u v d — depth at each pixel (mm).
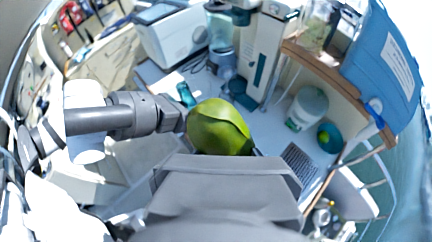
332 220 718
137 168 1395
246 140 154
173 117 279
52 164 490
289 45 298
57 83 942
